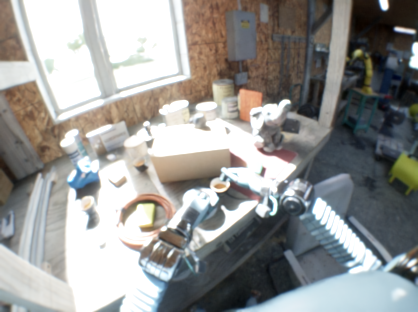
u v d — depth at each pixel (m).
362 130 2.638
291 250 0.763
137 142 0.820
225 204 0.568
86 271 0.364
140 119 1.239
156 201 0.600
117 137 0.931
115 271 0.375
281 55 1.852
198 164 0.642
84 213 0.522
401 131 2.454
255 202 0.561
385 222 1.166
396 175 1.444
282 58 1.900
